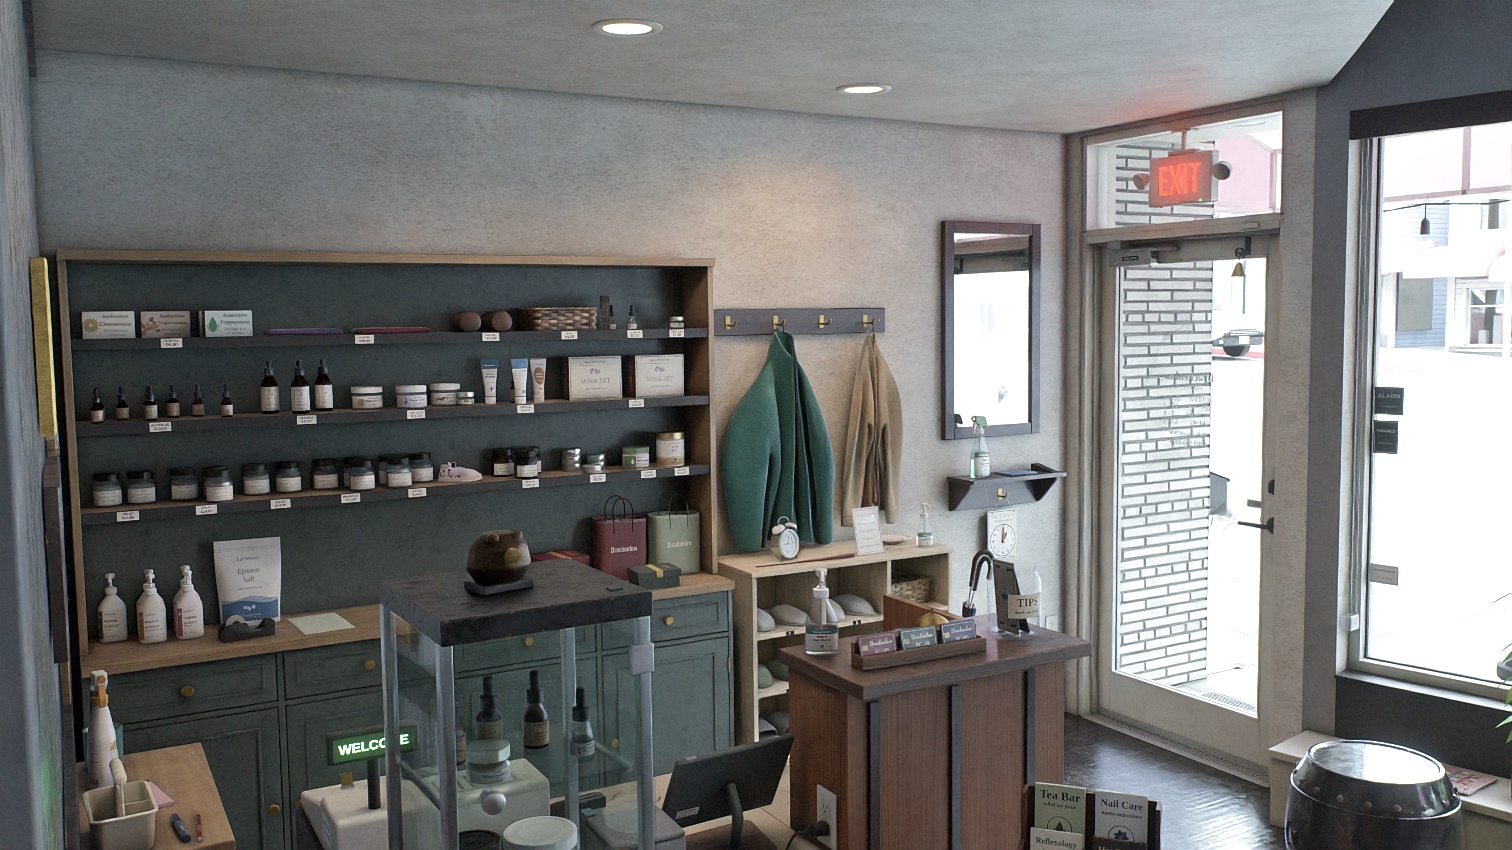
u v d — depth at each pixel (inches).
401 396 154.91
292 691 144.41
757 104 181.50
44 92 140.00
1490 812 151.45
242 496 149.39
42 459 74.80
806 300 191.81
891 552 187.03
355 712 148.01
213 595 151.14
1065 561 222.07
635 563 173.63
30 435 46.80
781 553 180.70
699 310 175.41
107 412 144.20
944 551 189.76
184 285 147.38
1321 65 158.20
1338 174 171.92
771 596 190.89
